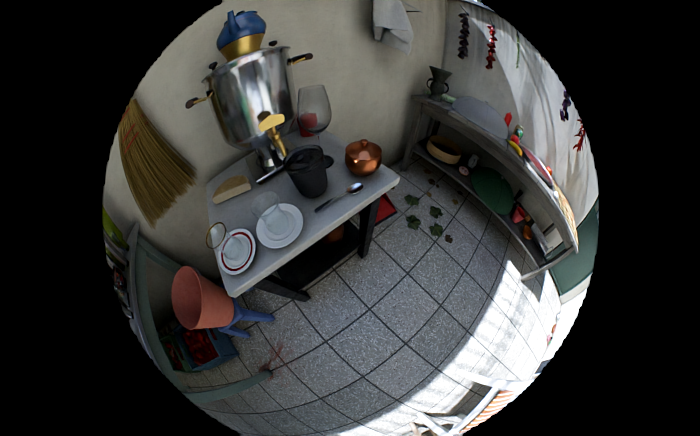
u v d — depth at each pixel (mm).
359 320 725
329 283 844
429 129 1384
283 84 252
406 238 995
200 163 390
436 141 1216
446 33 473
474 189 922
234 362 471
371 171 388
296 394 416
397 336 661
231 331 477
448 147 1201
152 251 264
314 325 704
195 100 168
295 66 392
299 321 712
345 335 676
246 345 574
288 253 306
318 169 311
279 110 287
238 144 296
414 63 667
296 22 223
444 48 629
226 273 270
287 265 702
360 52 472
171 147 251
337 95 607
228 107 210
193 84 180
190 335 419
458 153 1110
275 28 208
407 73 714
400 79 729
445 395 334
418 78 796
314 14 216
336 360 587
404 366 544
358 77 586
